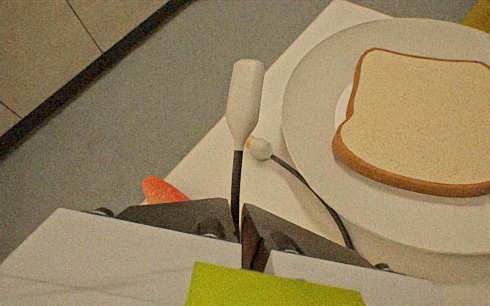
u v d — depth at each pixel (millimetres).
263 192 225
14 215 1085
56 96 1282
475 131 208
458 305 175
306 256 79
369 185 209
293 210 215
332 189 202
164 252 64
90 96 1328
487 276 181
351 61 262
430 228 184
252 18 1448
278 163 226
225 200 132
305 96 245
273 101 265
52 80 1175
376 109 227
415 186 198
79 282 52
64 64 1180
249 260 96
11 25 984
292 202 218
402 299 68
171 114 1223
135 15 1314
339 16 307
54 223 63
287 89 244
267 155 229
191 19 1501
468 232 180
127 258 60
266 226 102
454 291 179
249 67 131
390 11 1358
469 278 181
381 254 194
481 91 222
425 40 259
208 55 1361
